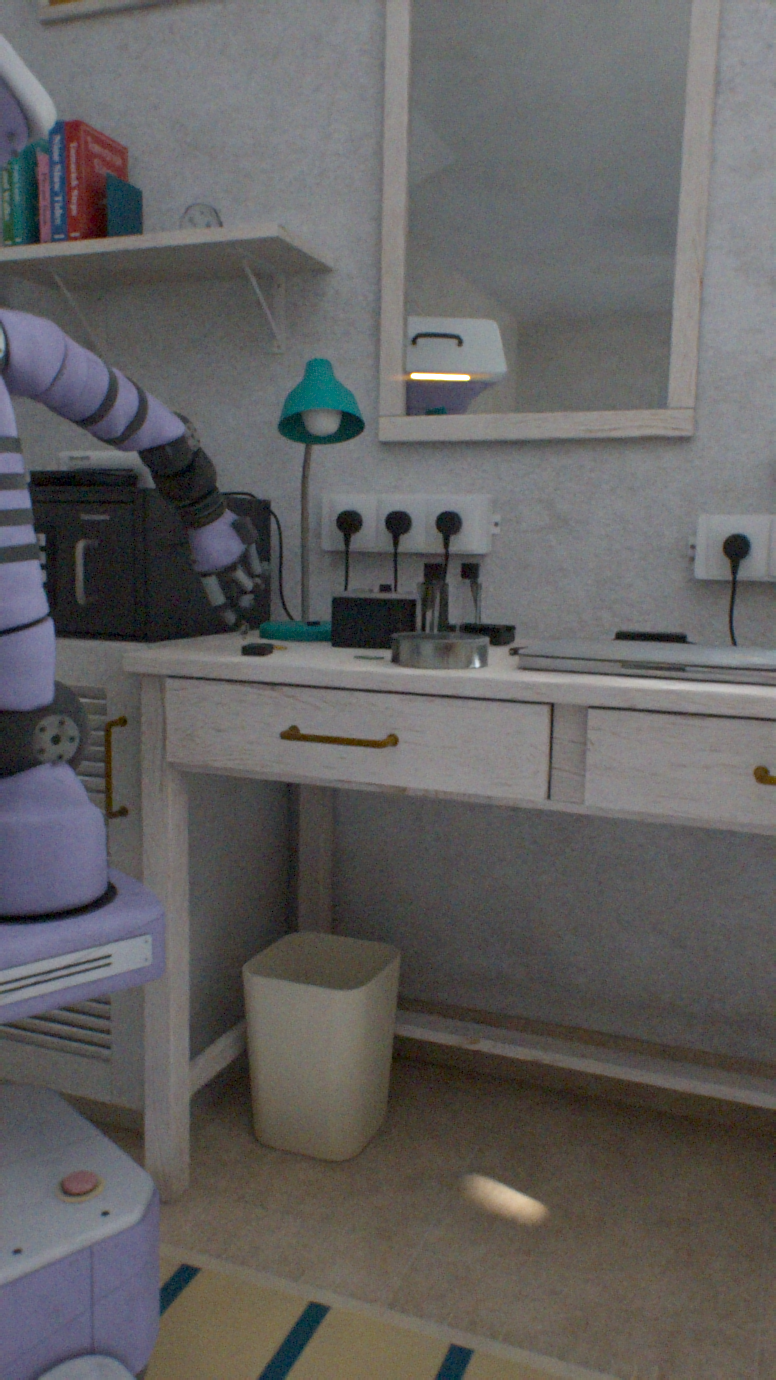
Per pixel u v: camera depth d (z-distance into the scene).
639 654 1.245
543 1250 1.400
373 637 1.498
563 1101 1.776
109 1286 1.026
